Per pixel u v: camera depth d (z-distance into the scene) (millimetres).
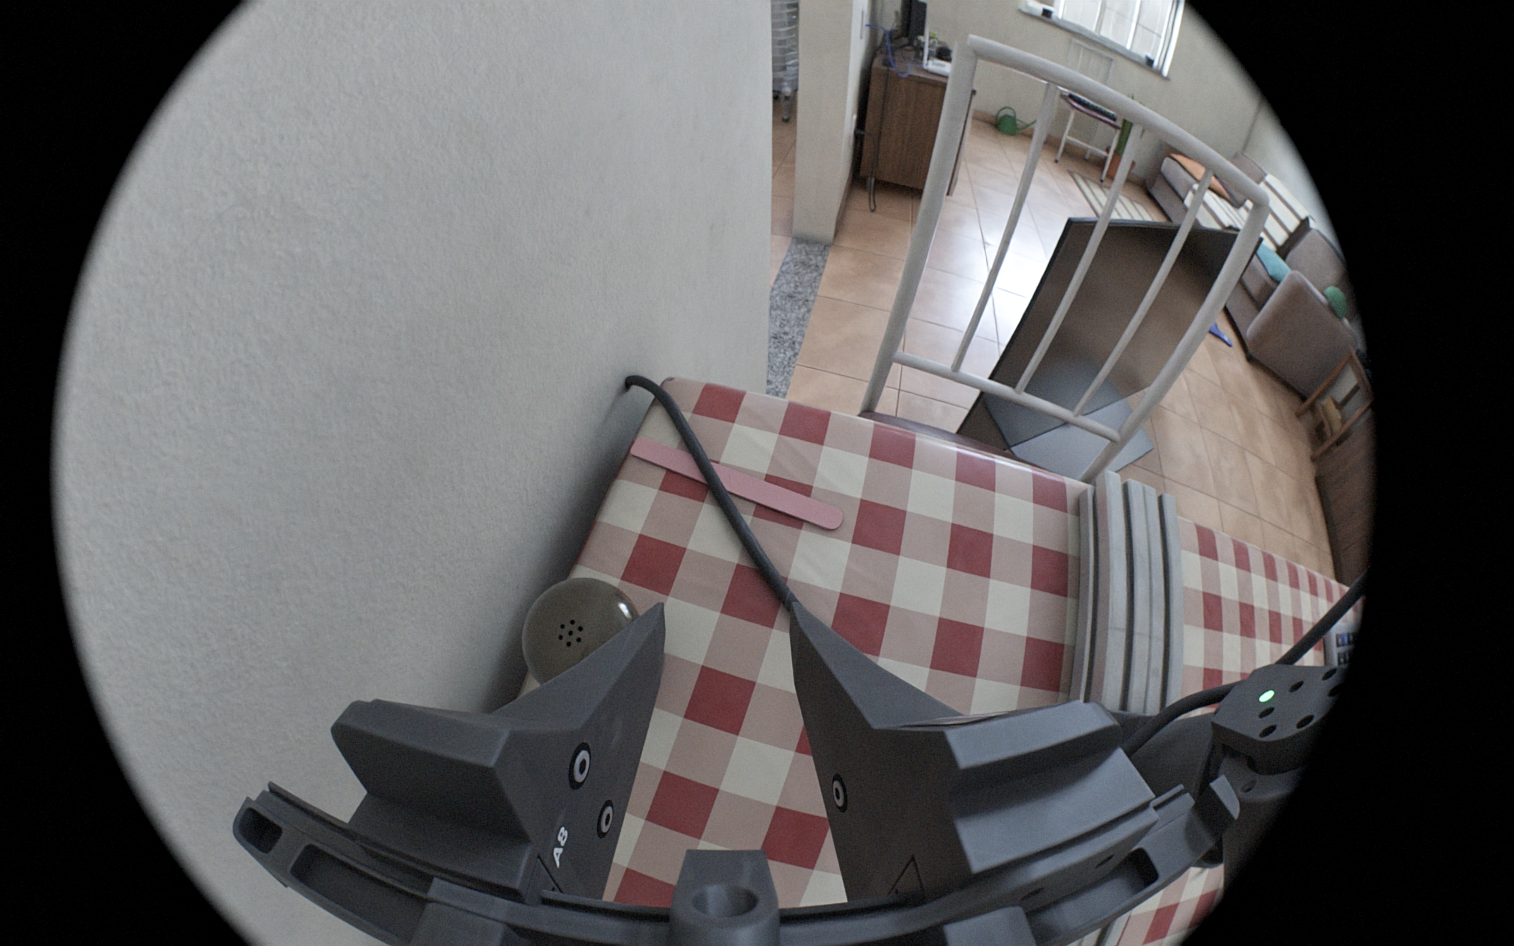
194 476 60
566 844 56
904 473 234
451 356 141
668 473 243
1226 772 50
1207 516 925
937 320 1347
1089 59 1611
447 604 166
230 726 67
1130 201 1962
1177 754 83
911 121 1406
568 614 142
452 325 137
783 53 1965
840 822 73
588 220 193
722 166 331
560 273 187
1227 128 1235
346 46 56
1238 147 1272
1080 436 1093
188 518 59
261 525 82
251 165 51
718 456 246
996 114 2376
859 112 1658
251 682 77
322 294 86
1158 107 1556
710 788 167
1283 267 900
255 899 52
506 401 178
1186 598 177
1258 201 164
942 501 224
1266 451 1001
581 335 220
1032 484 225
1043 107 249
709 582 213
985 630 190
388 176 91
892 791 55
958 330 1323
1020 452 1082
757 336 647
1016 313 1362
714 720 182
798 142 1258
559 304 194
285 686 89
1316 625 53
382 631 132
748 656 195
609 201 203
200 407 59
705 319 402
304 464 94
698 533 225
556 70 131
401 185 97
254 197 56
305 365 87
